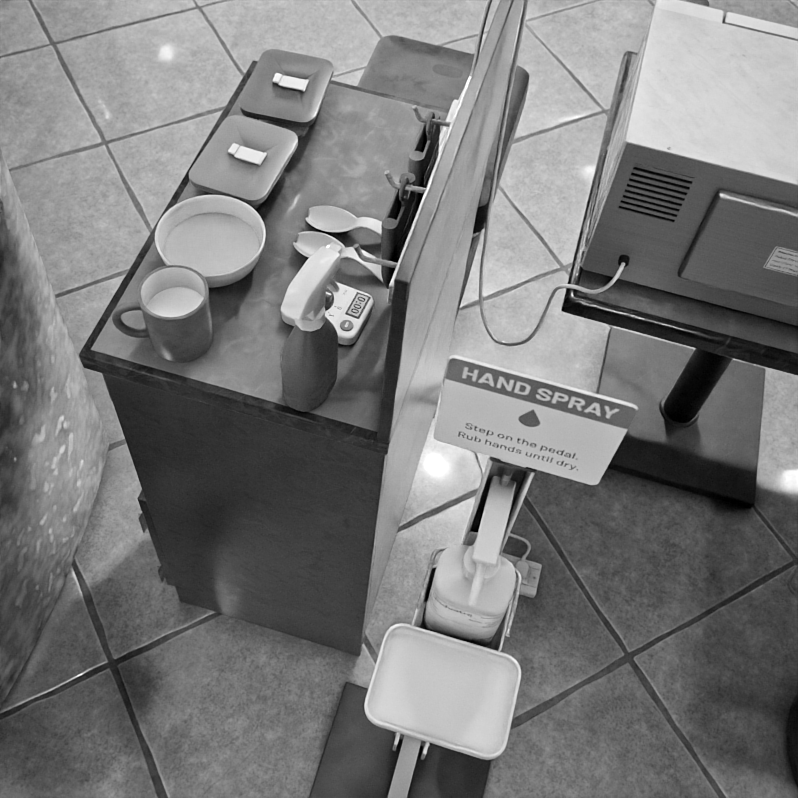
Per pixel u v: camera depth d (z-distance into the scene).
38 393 1.550
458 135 0.988
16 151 2.503
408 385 1.165
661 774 1.760
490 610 0.944
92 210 2.410
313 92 1.369
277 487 1.322
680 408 2.108
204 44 2.797
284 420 1.149
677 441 2.128
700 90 1.305
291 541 1.465
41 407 1.571
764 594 1.973
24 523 1.587
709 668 1.878
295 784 1.703
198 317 1.108
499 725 0.962
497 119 1.413
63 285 2.274
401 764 1.678
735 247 1.313
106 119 2.594
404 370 1.058
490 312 2.327
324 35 2.862
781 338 1.425
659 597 1.952
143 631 1.833
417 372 1.300
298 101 1.356
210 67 2.743
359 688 1.792
